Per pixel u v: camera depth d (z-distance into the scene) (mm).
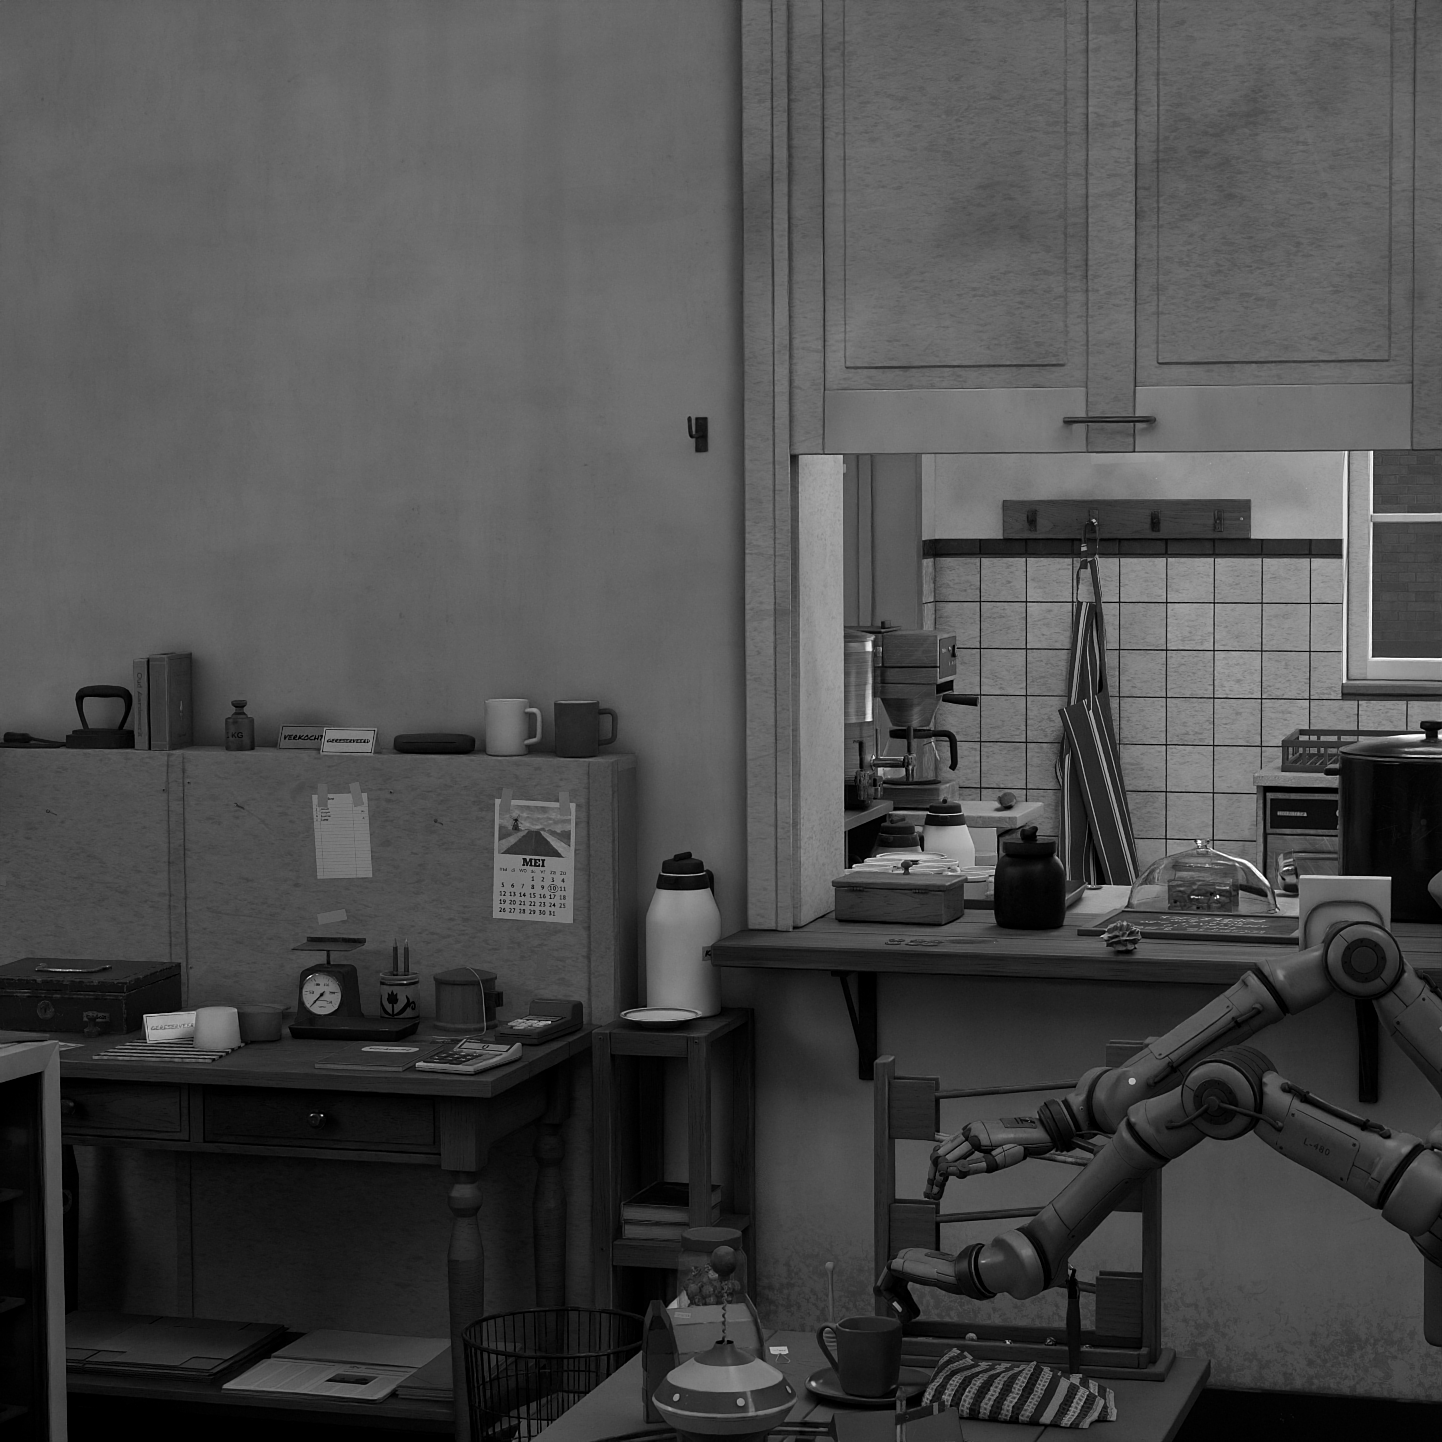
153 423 6363
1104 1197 3936
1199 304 5773
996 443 5885
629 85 6059
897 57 5886
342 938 6147
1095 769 9734
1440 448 5676
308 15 6218
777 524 5991
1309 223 5712
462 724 6236
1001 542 9878
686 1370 3798
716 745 6104
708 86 6019
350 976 6100
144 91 6319
